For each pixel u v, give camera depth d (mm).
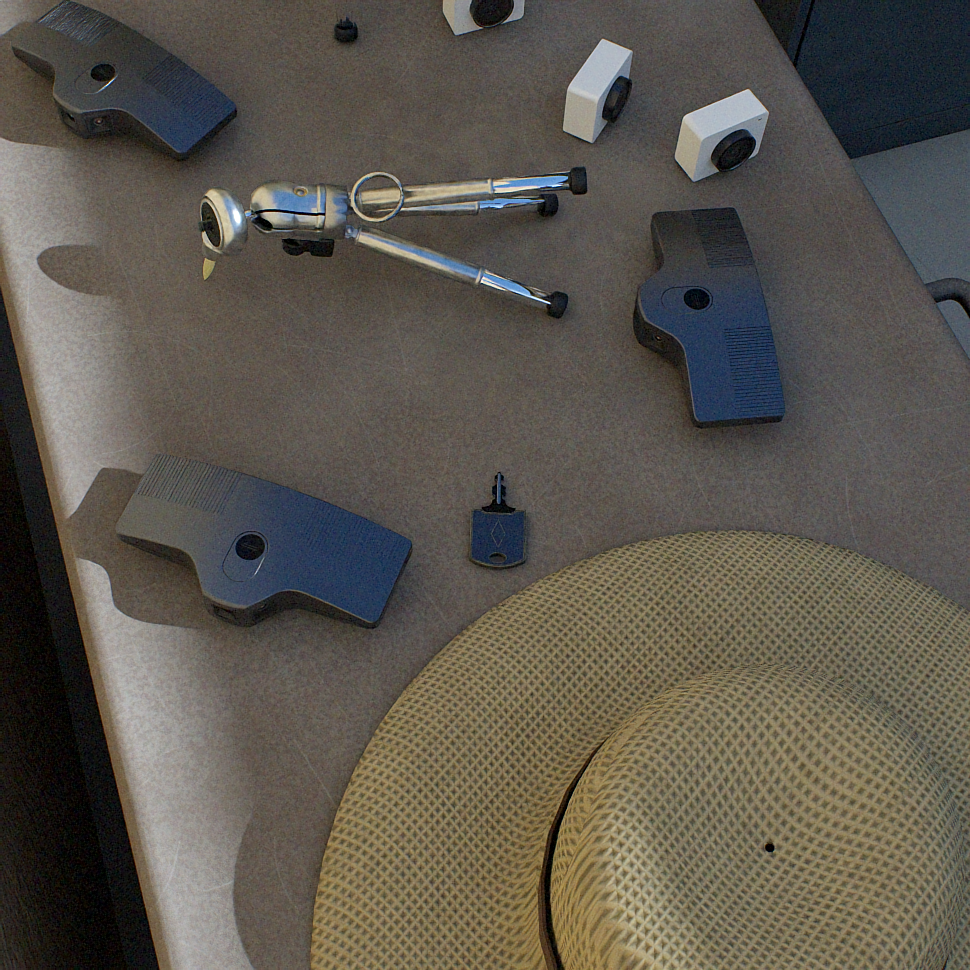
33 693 1157
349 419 831
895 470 827
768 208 916
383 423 830
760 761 626
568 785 715
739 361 821
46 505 1449
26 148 919
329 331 859
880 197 1678
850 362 862
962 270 1631
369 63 964
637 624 764
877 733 628
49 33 928
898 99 1632
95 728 1339
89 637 765
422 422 831
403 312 868
